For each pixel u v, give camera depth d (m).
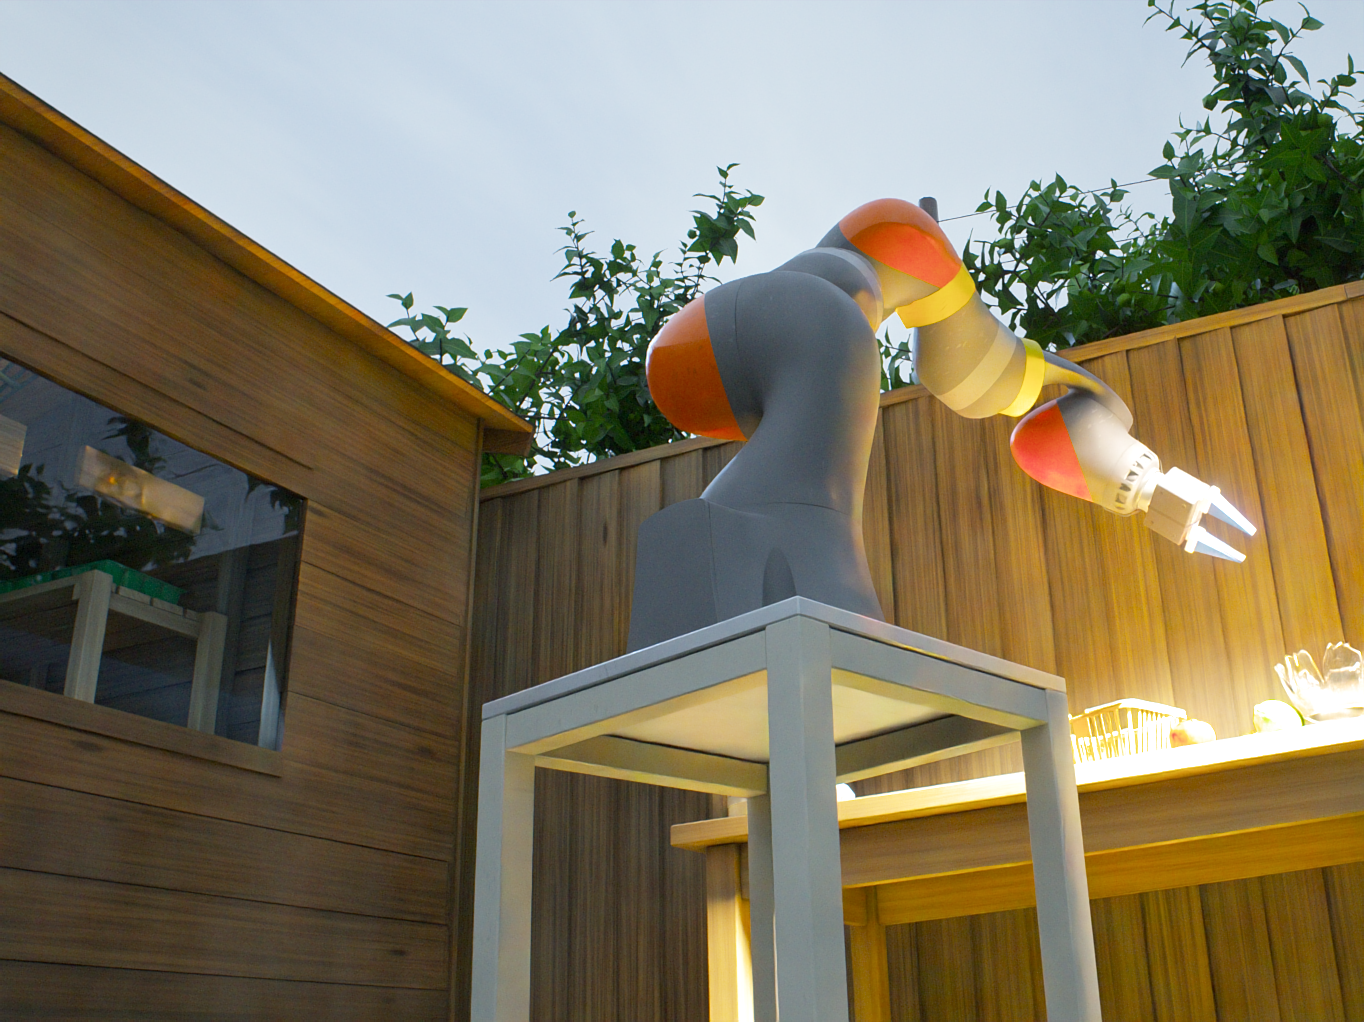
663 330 1.423
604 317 7.588
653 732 1.349
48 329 1.964
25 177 1.976
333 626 2.428
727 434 1.426
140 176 2.080
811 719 1.037
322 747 2.343
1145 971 2.234
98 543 3.199
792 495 1.304
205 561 3.063
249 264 2.351
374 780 2.447
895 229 1.767
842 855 1.801
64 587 2.629
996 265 4.918
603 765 1.321
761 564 1.258
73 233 2.043
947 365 1.853
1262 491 2.474
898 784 2.480
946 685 1.195
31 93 1.902
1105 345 2.661
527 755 1.250
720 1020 1.758
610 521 2.878
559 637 2.817
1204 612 2.421
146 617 2.741
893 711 1.353
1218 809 1.675
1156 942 2.255
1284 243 4.738
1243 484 2.482
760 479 1.306
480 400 2.845
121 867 1.910
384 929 2.389
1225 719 2.343
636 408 7.292
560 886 2.615
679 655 1.129
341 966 2.272
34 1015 1.733
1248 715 2.341
